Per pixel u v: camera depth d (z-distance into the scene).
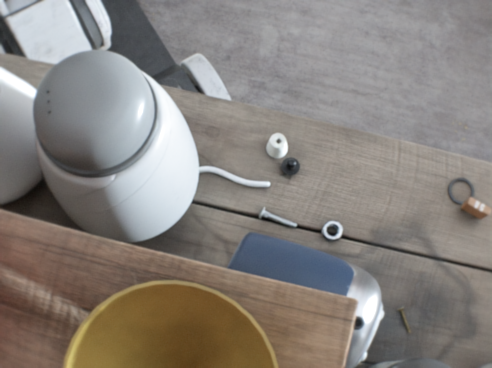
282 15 1.761
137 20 1.562
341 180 0.754
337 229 0.733
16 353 0.376
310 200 0.747
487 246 0.734
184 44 1.732
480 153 1.658
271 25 1.751
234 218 0.740
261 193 0.748
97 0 1.069
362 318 0.592
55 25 1.019
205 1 1.771
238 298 0.388
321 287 0.602
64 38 1.038
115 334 0.350
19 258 0.392
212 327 0.356
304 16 1.761
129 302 0.343
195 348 0.371
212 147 0.763
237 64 1.717
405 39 1.747
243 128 0.770
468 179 0.756
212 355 0.367
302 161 0.760
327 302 0.388
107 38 1.127
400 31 1.754
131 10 1.570
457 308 0.714
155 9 1.762
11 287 0.387
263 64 1.718
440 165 0.761
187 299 0.349
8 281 0.388
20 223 0.398
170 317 0.358
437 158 0.763
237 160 0.759
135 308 0.349
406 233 0.737
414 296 0.717
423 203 0.747
